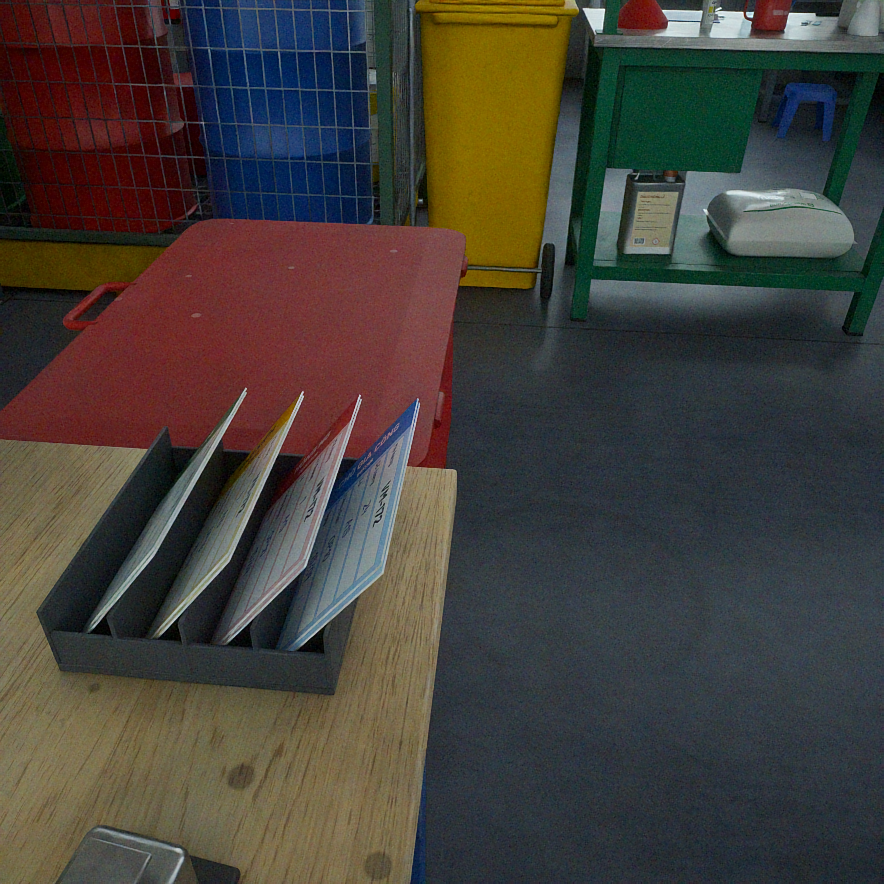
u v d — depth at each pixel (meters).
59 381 0.779
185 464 0.539
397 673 0.422
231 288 0.960
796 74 5.946
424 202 3.558
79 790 0.366
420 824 0.745
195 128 3.138
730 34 2.126
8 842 0.345
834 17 2.452
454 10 2.274
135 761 0.378
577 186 2.843
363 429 0.710
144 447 0.689
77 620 0.431
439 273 1.010
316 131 2.401
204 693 0.411
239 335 0.859
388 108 2.222
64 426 0.712
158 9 2.484
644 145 2.329
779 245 2.529
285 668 0.401
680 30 2.181
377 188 3.160
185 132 3.145
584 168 2.805
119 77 2.407
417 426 0.721
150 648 0.402
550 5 2.286
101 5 2.157
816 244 2.520
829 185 2.763
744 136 2.288
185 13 2.151
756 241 2.522
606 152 2.299
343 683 0.417
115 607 0.398
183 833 0.349
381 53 2.142
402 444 0.457
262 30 2.212
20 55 2.314
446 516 0.529
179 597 0.415
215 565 0.382
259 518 0.507
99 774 0.372
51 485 0.553
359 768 0.376
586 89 2.657
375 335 0.862
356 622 0.451
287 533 0.430
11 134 2.521
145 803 0.361
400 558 0.495
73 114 2.404
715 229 2.663
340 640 0.417
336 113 2.414
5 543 0.503
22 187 2.947
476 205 2.630
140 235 2.524
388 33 2.113
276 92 2.307
